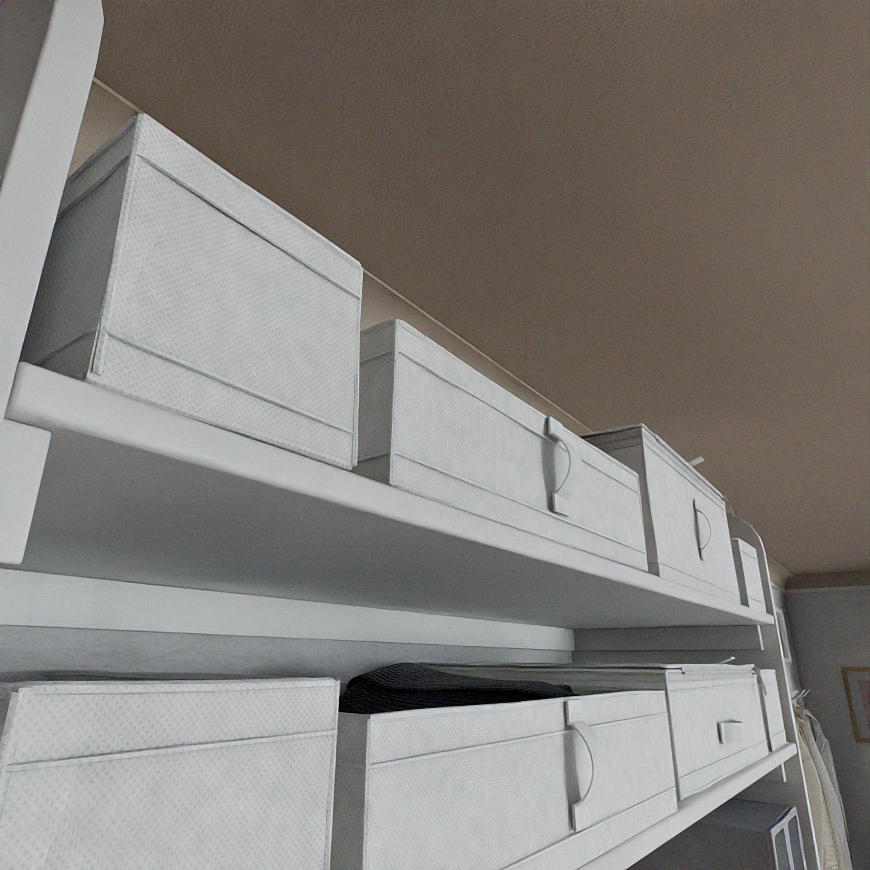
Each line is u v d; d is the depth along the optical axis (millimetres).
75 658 576
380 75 605
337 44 575
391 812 291
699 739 710
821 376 1226
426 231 823
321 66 596
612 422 1468
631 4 538
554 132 668
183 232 262
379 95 626
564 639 1341
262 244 297
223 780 227
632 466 758
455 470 400
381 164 713
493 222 805
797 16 547
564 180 734
